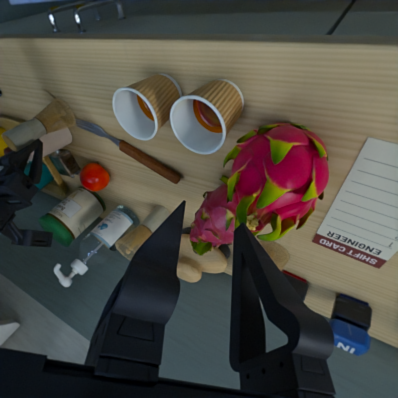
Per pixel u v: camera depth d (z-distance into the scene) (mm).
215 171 371
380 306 375
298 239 373
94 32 450
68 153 540
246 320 140
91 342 105
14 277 601
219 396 86
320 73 227
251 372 121
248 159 221
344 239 329
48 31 518
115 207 593
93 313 519
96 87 385
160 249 111
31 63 428
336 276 381
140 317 86
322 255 369
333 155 268
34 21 676
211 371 426
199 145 279
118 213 560
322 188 215
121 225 548
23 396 63
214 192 330
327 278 394
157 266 102
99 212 627
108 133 443
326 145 265
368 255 326
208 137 287
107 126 432
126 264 597
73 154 555
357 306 377
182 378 423
